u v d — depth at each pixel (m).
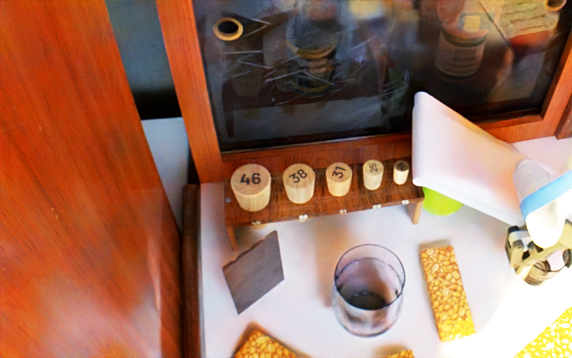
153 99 1.017
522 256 0.619
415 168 0.635
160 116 1.030
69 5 0.335
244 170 0.627
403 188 0.691
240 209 0.627
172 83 1.022
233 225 0.614
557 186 0.518
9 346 0.188
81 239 0.307
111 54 0.429
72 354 0.253
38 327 0.221
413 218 0.717
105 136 0.390
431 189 0.711
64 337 0.249
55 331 0.240
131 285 0.397
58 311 0.250
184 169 0.749
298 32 0.758
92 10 0.385
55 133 0.291
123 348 0.343
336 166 0.663
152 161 0.540
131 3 0.927
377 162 0.678
